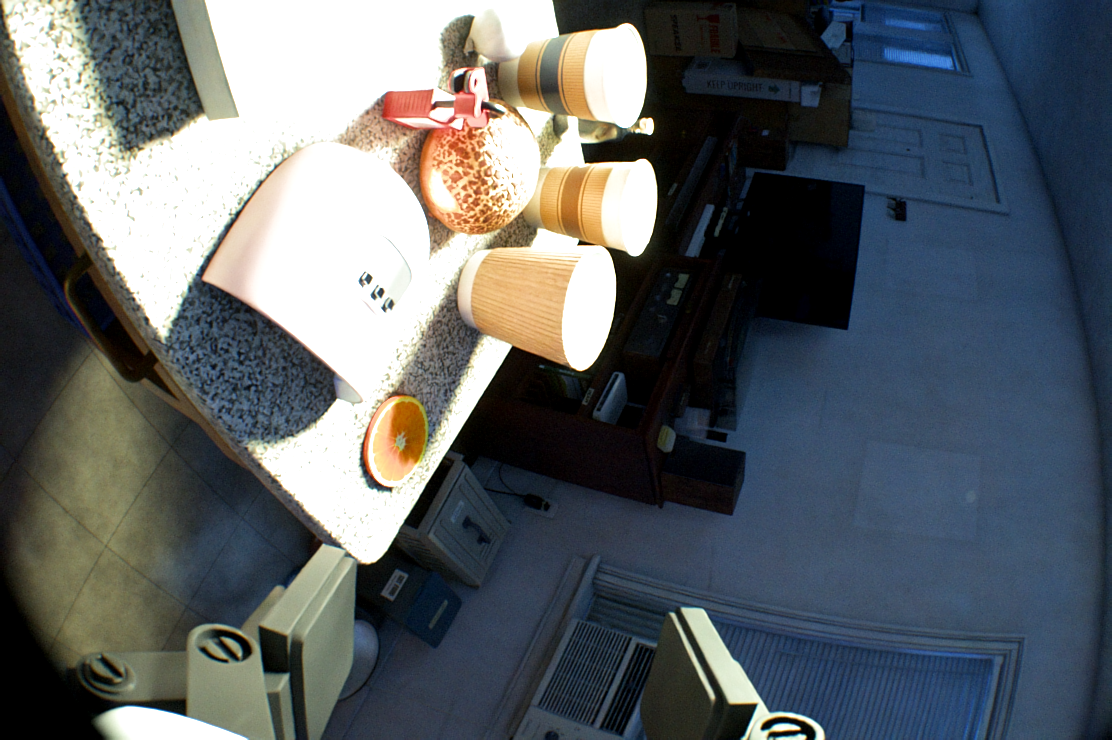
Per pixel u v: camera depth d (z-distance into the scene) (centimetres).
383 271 35.8
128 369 34.5
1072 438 188.5
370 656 160.8
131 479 96.1
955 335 240.0
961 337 238.5
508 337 52.7
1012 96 390.6
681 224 254.6
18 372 69.7
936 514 183.5
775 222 275.0
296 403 37.4
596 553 197.4
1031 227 281.3
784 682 154.3
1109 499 160.2
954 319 246.6
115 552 89.3
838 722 139.6
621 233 56.9
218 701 5.2
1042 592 148.8
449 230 51.4
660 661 11.2
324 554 10.4
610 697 147.1
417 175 46.4
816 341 252.1
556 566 195.4
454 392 55.1
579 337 56.9
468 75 36.9
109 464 90.7
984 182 316.0
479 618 182.7
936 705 134.6
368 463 44.1
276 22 26.6
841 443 213.8
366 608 174.1
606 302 57.5
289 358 36.5
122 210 23.7
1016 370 219.3
